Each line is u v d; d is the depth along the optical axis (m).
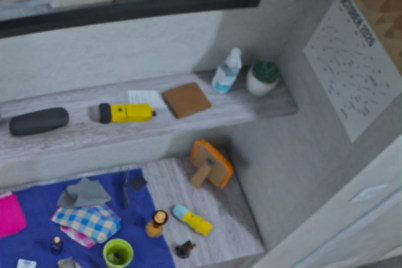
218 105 1.346
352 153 1.164
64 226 1.712
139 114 1.295
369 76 1.031
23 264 1.669
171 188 1.787
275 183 1.570
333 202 1.328
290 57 1.327
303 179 1.407
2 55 1.175
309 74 1.262
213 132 1.753
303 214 1.444
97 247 1.701
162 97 1.351
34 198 1.756
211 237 1.719
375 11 0.957
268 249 1.702
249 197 1.768
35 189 1.765
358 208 1.448
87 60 1.258
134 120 1.314
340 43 1.098
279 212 1.581
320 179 1.323
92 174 1.804
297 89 1.334
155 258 1.689
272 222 1.639
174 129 1.318
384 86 0.992
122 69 1.321
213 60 1.357
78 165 1.775
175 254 1.696
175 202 1.767
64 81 1.320
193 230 1.728
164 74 1.378
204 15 1.176
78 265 1.668
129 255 1.621
